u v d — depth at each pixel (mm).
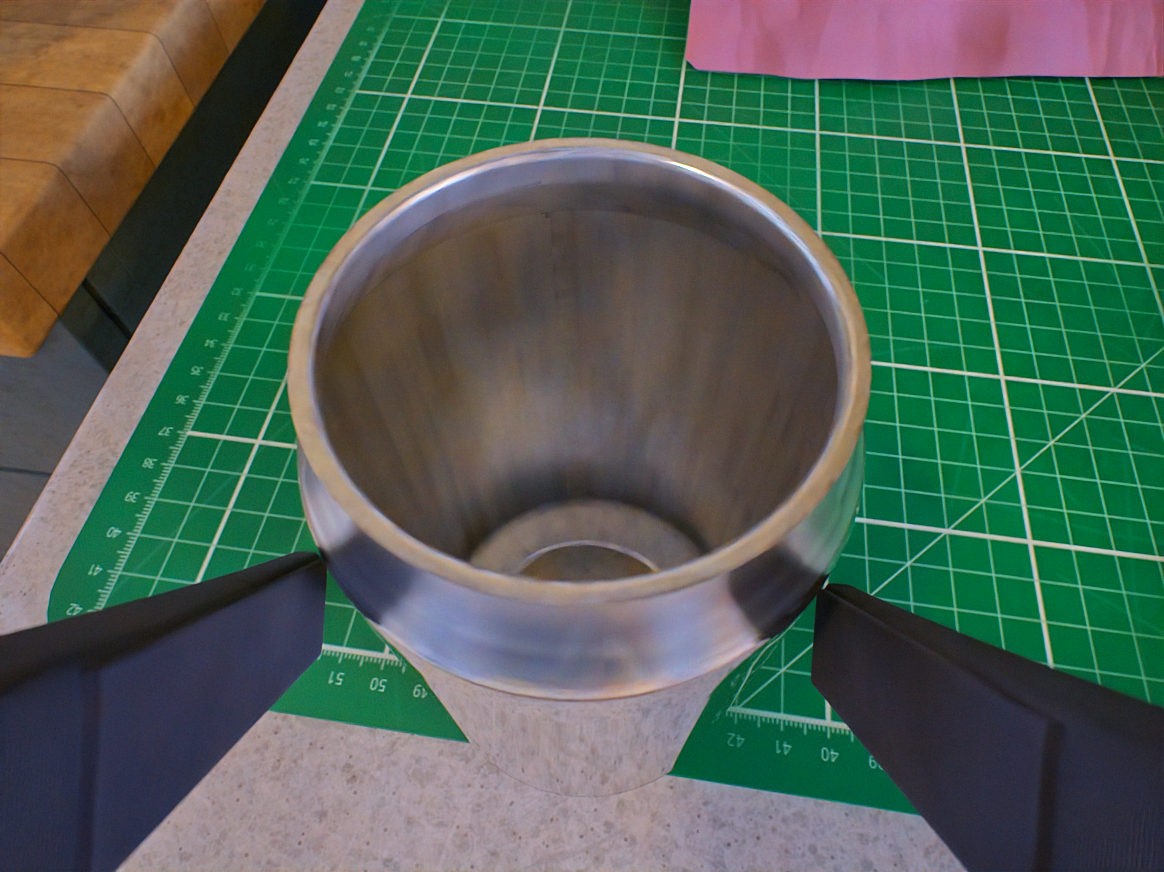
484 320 120
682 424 144
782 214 83
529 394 142
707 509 160
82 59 298
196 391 211
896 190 251
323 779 162
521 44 296
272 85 415
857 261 235
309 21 446
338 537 75
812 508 64
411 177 256
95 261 290
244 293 230
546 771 119
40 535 192
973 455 198
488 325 121
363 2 317
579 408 149
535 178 92
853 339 74
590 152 89
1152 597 178
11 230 251
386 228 84
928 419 204
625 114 273
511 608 66
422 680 90
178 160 345
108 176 291
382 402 112
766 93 279
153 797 56
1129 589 179
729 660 73
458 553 170
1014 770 53
